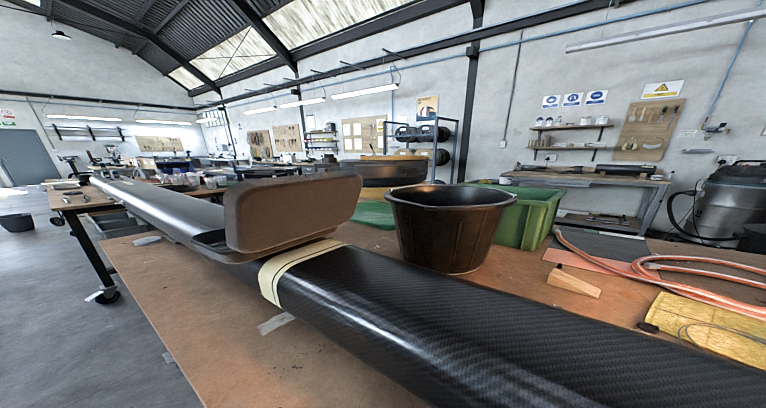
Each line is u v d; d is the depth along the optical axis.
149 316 0.518
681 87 2.774
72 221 1.579
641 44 2.846
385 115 5.119
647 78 2.902
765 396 0.220
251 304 0.556
